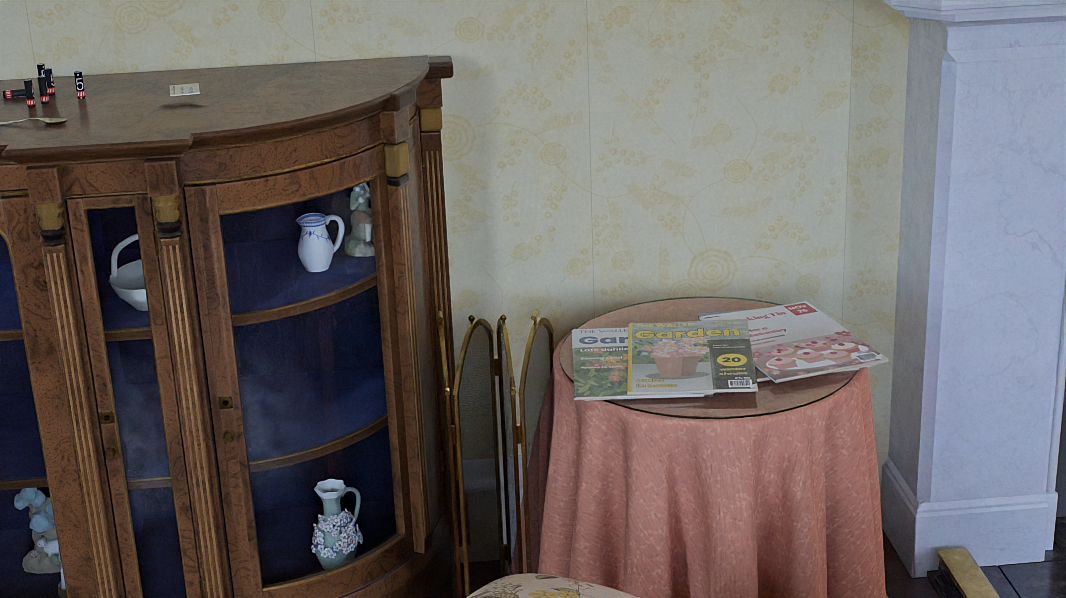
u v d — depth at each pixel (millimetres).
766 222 3326
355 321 3275
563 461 2896
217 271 2758
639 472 2710
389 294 2989
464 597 3394
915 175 3229
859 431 2793
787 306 3051
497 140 3208
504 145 3213
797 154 3278
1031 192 3117
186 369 2762
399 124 2879
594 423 2758
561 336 3376
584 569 2847
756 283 3374
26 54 3058
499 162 3225
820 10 3173
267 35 3088
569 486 2912
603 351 2900
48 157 2604
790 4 3163
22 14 3030
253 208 2741
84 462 2809
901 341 3399
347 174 2831
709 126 3239
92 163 2635
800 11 3170
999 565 3409
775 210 3318
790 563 2753
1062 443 3517
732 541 2703
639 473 2711
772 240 3342
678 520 2781
